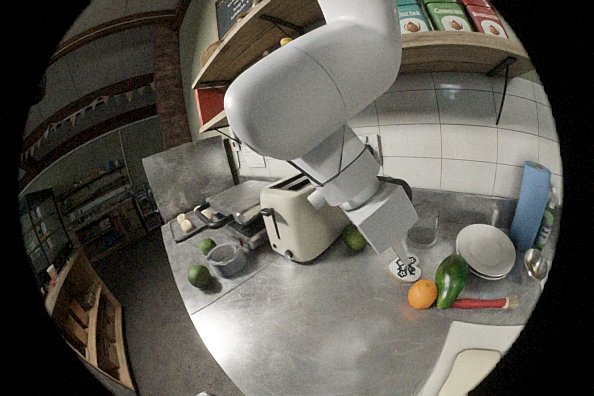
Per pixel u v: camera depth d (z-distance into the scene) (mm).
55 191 1109
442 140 346
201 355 701
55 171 1087
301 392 120
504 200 211
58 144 1049
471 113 247
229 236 627
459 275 166
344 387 115
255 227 534
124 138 2624
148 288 1357
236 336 237
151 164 812
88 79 901
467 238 264
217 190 1152
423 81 318
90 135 1851
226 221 470
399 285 274
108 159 2372
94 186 2122
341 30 76
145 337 709
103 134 2150
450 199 365
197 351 730
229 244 492
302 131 93
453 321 129
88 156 1922
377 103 449
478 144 260
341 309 268
